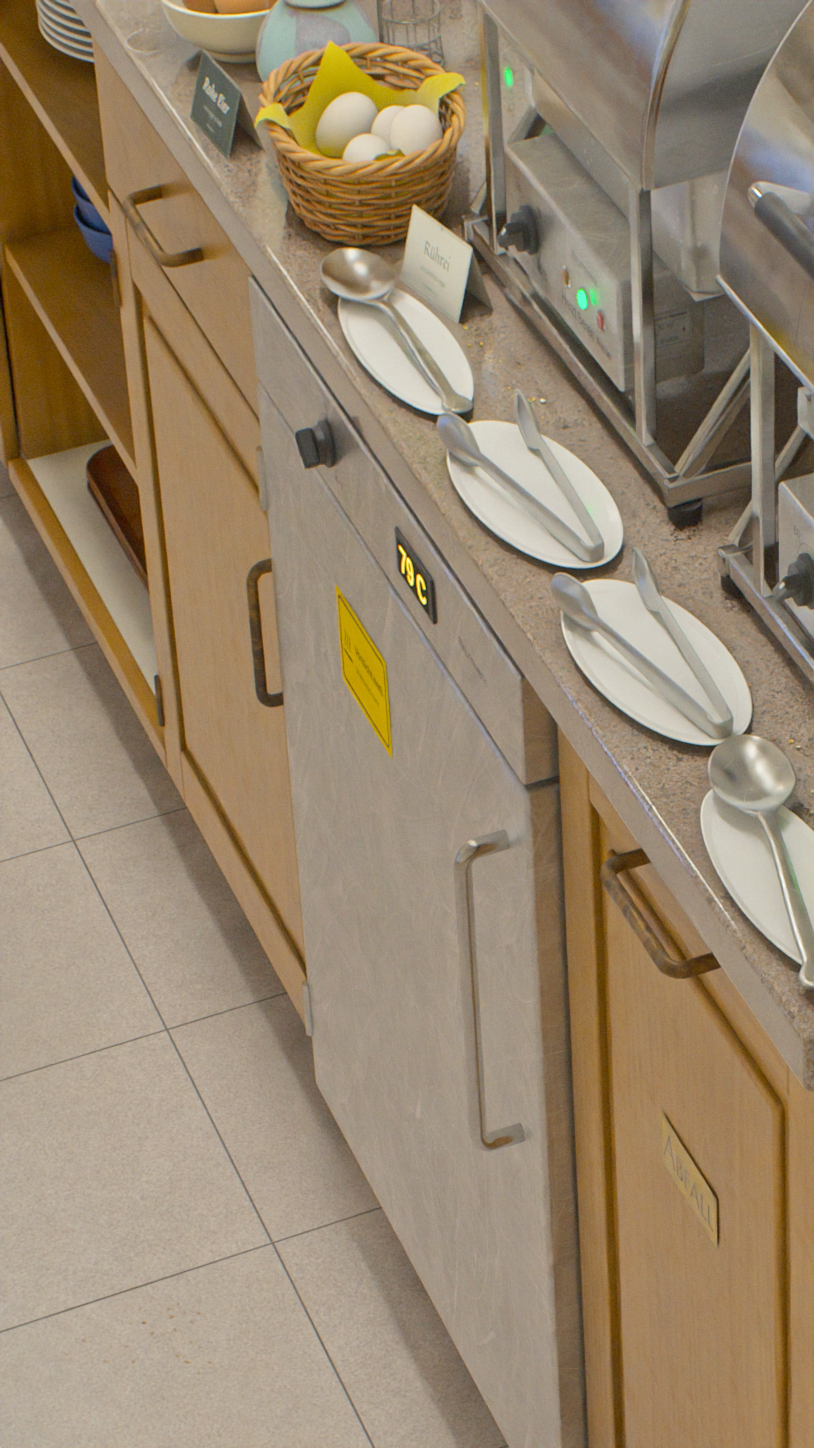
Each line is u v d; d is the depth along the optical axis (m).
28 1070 3.993
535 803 2.918
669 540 2.909
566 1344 3.189
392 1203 3.575
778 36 2.785
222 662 3.832
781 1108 2.638
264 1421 3.611
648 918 2.795
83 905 4.194
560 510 2.932
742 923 2.567
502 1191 3.217
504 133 3.393
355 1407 3.620
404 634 3.114
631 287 2.928
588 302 2.986
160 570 3.991
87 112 4.125
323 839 3.508
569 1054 3.046
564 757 2.885
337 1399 3.629
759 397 2.710
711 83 2.781
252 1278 3.754
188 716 4.026
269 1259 3.773
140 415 3.916
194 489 3.778
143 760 4.387
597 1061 2.980
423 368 3.074
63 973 4.109
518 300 3.142
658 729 2.716
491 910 3.061
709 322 3.144
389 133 3.301
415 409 3.058
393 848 3.292
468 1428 3.596
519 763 2.905
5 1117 3.940
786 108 2.615
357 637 3.245
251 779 3.830
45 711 4.463
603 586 2.852
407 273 3.201
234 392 3.547
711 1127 2.766
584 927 2.933
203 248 3.520
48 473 4.599
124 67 3.555
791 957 2.527
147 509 3.982
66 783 4.359
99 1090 3.966
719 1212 2.792
